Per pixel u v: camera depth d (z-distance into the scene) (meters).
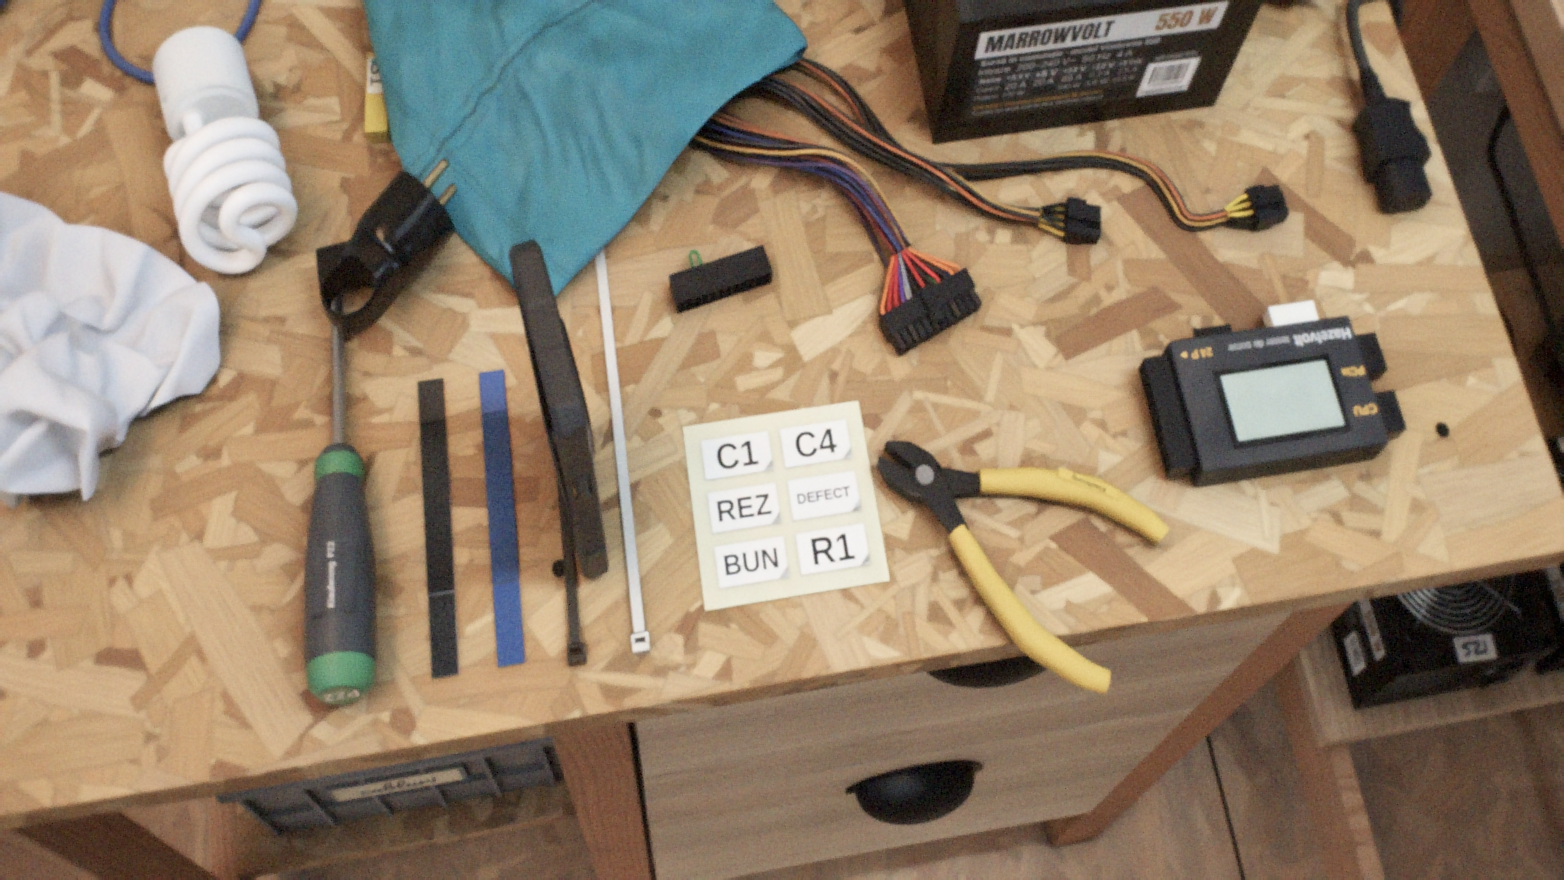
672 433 0.686
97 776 0.613
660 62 0.724
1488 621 1.210
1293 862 1.423
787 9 0.784
